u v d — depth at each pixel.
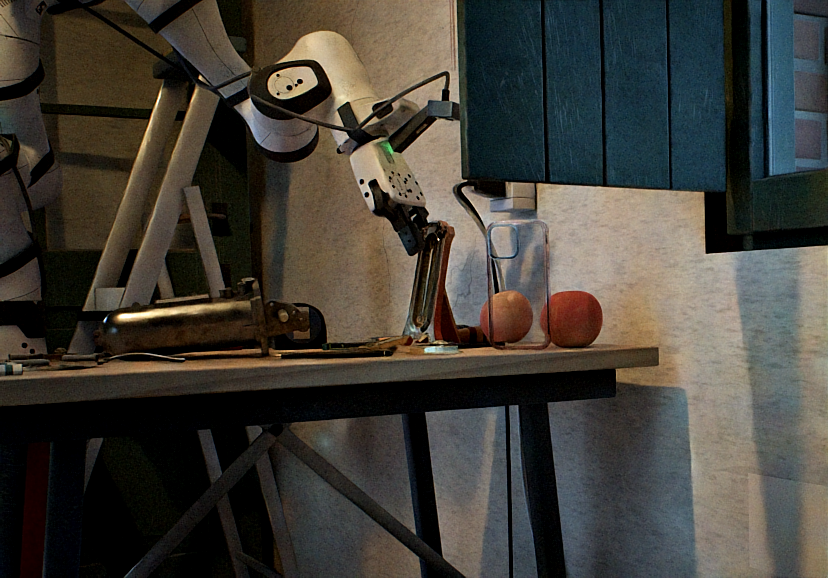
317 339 1.669
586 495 1.786
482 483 2.064
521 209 1.853
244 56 3.041
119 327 1.363
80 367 1.227
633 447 1.677
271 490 2.493
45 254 2.677
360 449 2.523
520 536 1.961
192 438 2.863
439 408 1.393
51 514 1.165
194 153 2.400
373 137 1.720
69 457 1.171
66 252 2.699
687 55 1.421
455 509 2.158
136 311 1.378
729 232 1.502
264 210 2.970
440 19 2.109
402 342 1.492
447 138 2.111
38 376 1.114
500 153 1.264
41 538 1.733
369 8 2.368
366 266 2.446
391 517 1.591
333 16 2.528
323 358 1.369
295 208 2.782
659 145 1.398
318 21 2.602
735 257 1.471
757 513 1.459
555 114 1.306
